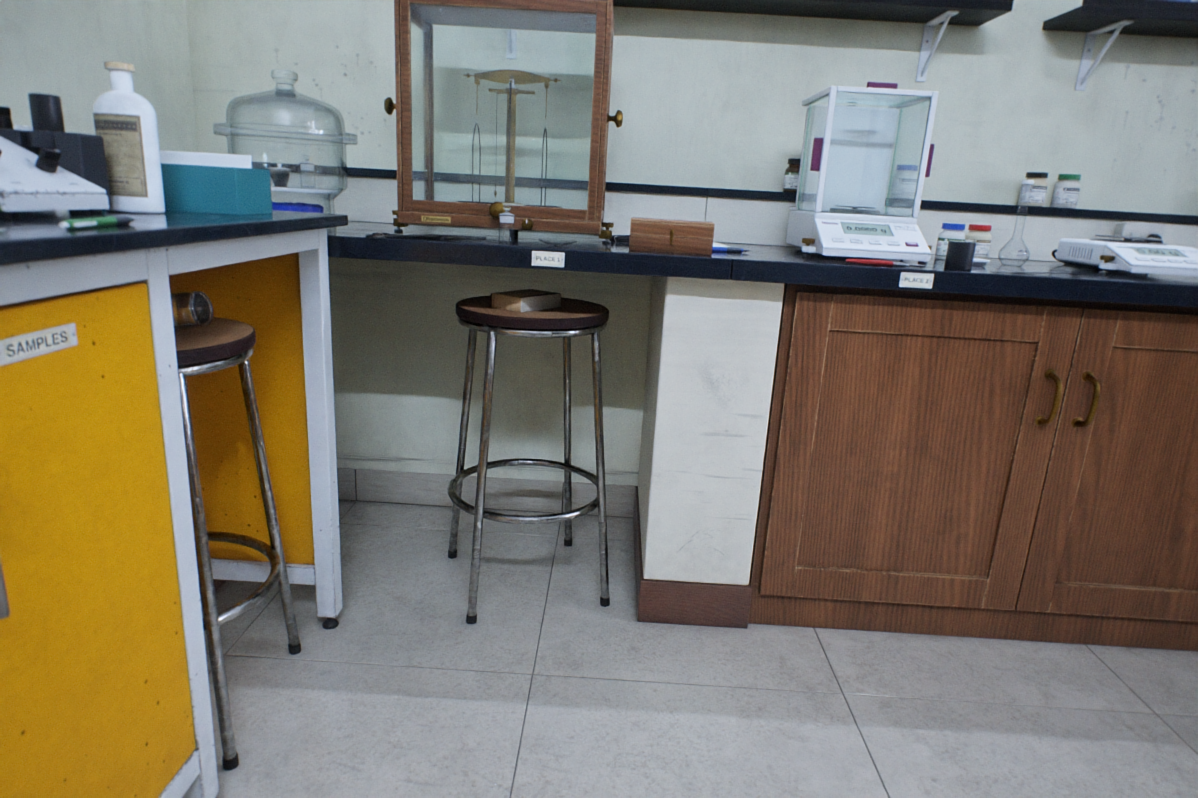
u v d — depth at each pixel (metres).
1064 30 1.789
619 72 1.846
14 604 0.683
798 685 1.451
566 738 1.276
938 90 1.839
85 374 0.758
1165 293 1.367
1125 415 1.494
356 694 1.355
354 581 1.735
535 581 1.781
